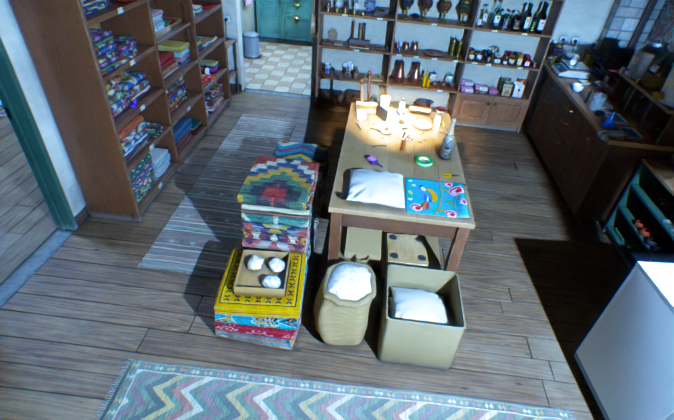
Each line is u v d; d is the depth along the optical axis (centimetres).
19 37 264.0
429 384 254.4
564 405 250.2
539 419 241.7
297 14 729.3
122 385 238.9
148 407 230.2
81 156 316.3
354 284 253.6
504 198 420.5
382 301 276.5
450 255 276.4
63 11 253.8
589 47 503.0
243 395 239.7
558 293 322.4
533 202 418.7
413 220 258.9
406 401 244.2
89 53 267.8
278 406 236.2
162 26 366.1
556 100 457.6
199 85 443.2
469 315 298.9
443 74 538.0
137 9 326.0
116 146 308.0
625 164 354.2
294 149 360.3
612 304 234.4
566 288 327.3
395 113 376.1
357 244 313.1
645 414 207.0
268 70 653.0
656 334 202.8
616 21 472.5
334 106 546.0
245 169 425.8
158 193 384.2
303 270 273.4
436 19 492.1
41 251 316.8
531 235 376.6
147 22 331.1
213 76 477.3
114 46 289.8
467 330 288.4
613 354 231.1
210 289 299.9
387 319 240.3
